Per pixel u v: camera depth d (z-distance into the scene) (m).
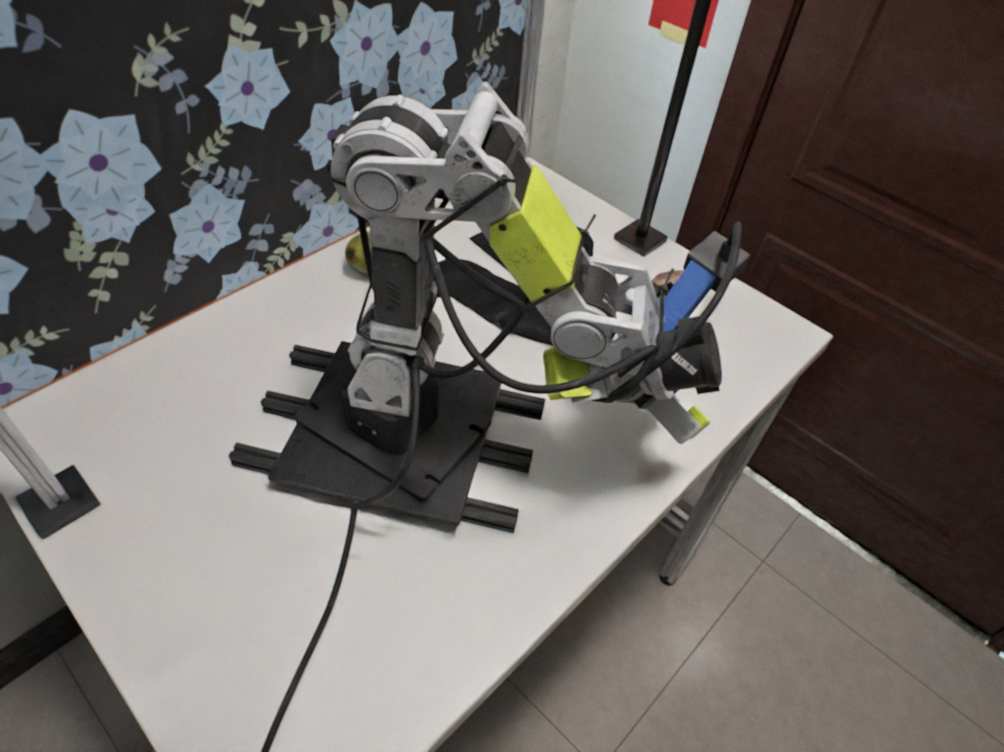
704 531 1.314
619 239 1.038
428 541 0.696
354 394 0.672
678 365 0.582
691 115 1.324
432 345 0.645
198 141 0.759
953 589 1.459
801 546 1.582
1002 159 0.993
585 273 0.573
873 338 1.289
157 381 0.812
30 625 1.252
